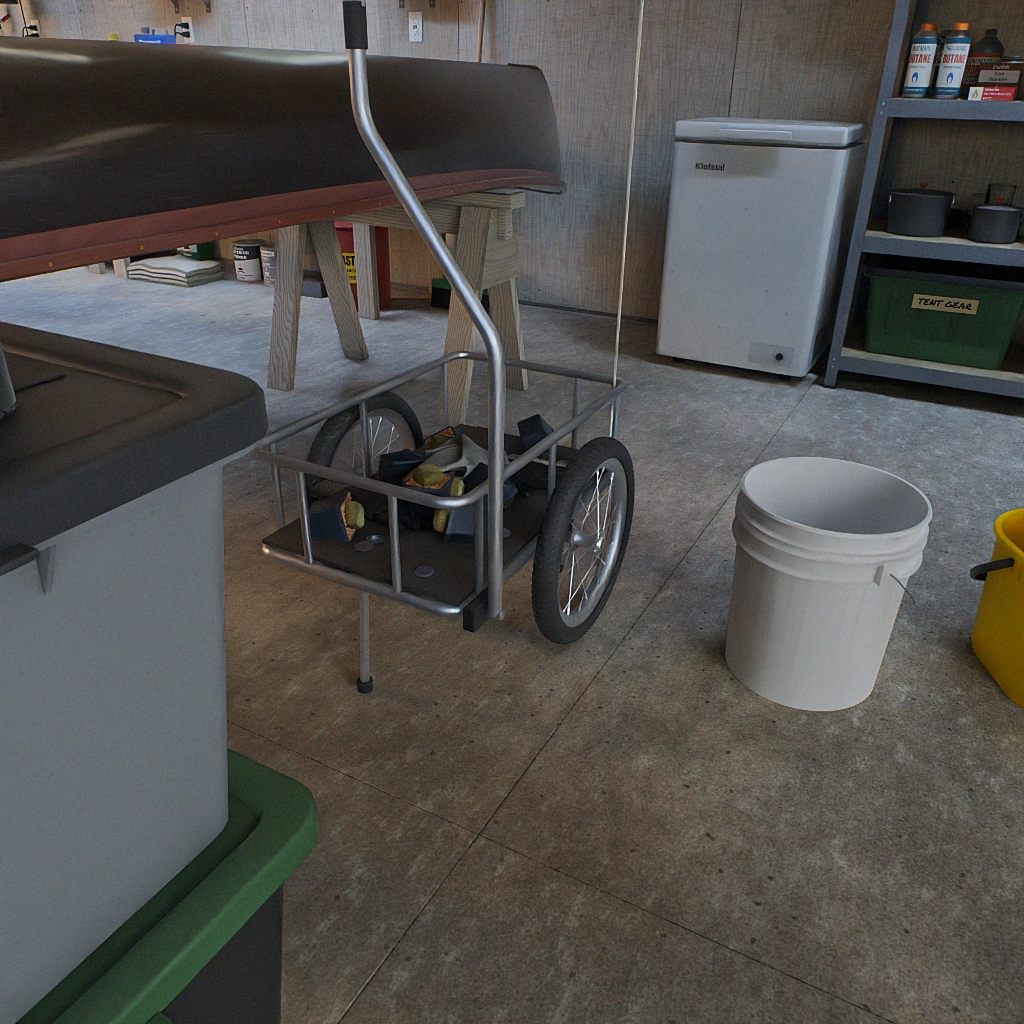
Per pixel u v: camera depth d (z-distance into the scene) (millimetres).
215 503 543
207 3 4207
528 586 1813
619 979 1026
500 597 1287
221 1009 686
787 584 1375
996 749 1389
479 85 2525
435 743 1384
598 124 3529
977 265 2901
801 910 1115
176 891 624
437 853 1189
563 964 1043
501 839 1212
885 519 1514
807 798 1289
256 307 3922
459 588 1337
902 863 1184
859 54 2995
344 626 1673
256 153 1633
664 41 3282
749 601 1456
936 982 1028
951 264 2910
